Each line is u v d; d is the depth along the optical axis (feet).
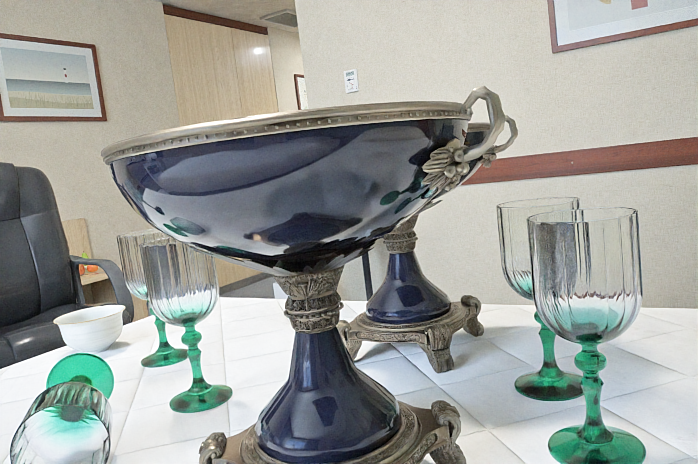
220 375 2.464
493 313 2.892
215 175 0.989
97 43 11.976
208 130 0.953
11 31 10.402
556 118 8.829
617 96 8.323
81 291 7.092
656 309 2.614
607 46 8.280
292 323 1.399
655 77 8.020
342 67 10.679
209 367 2.590
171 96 13.680
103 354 3.011
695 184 7.977
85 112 11.638
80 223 11.418
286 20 16.415
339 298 1.409
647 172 8.279
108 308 3.251
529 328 2.582
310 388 1.356
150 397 2.297
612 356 2.126
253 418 1.978
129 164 1.072
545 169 8.997
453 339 2.564
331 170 0.995
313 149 0.969
